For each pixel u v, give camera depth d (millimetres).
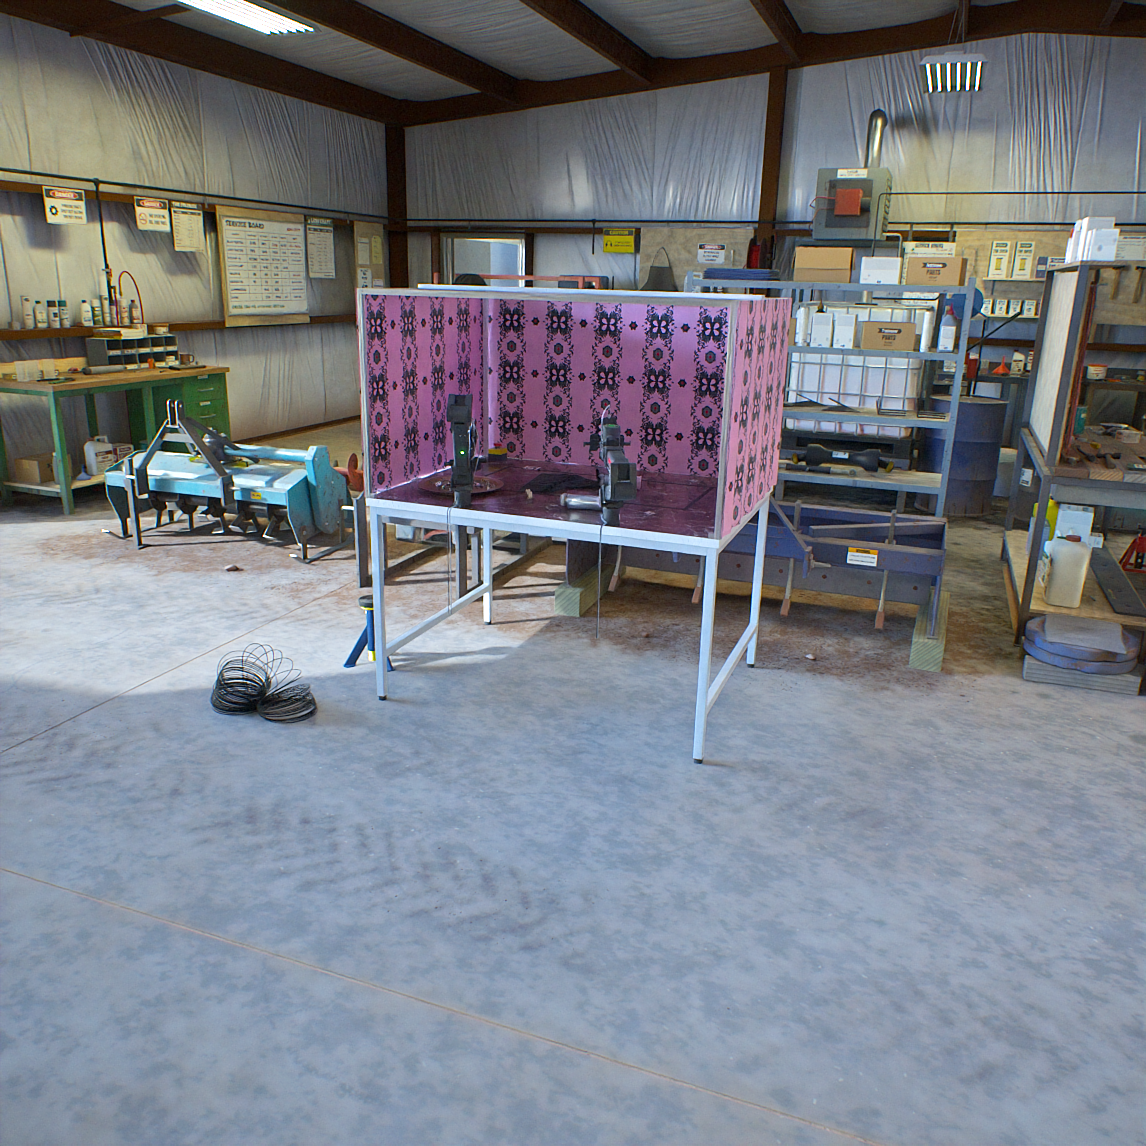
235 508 6076
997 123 9163
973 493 7318
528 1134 1955
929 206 9570
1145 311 8966
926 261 5564
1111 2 8450
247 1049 2148
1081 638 4250
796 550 4500
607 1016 2274
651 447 4300
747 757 3535
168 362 7927
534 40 8769
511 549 6151
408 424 3913
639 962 2457
